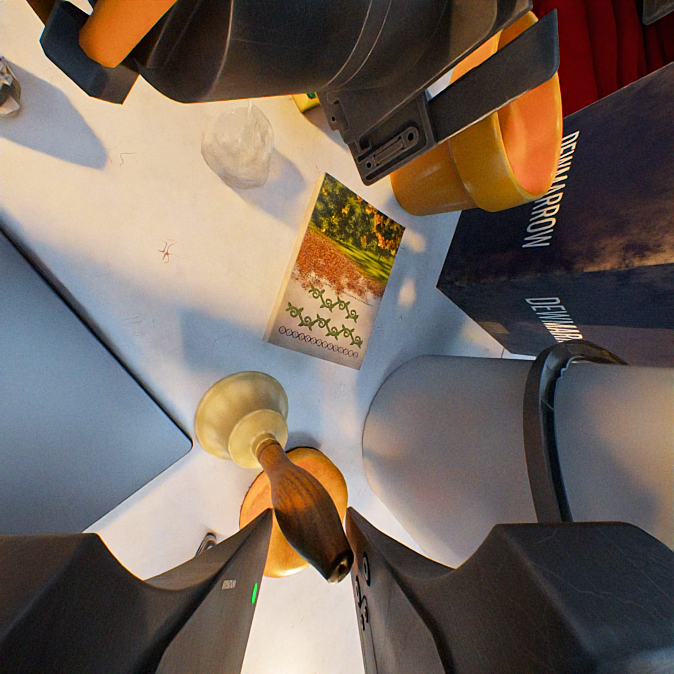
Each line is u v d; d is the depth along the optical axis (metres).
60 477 0.156
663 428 0.127
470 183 0.215
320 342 0.237
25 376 0.145
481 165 0.199
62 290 0.155
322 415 0.268
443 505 0.190
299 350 0.226
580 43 0.402
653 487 0.115
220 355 0.208
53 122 0.148
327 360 0.243
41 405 0.149
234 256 0.208
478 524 0.165
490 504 0.162
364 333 0.262
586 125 0.276
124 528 0.181
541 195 0.227
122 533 0.181
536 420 0.145
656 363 0.329
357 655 0.325
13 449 0.144
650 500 0.114
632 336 0.291
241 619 0.074
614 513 0.119
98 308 0.165
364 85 0.100
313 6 0.053
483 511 0.164
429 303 0.352
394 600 0.056
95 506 0.166
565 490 0.127
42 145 0.147
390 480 0.247
